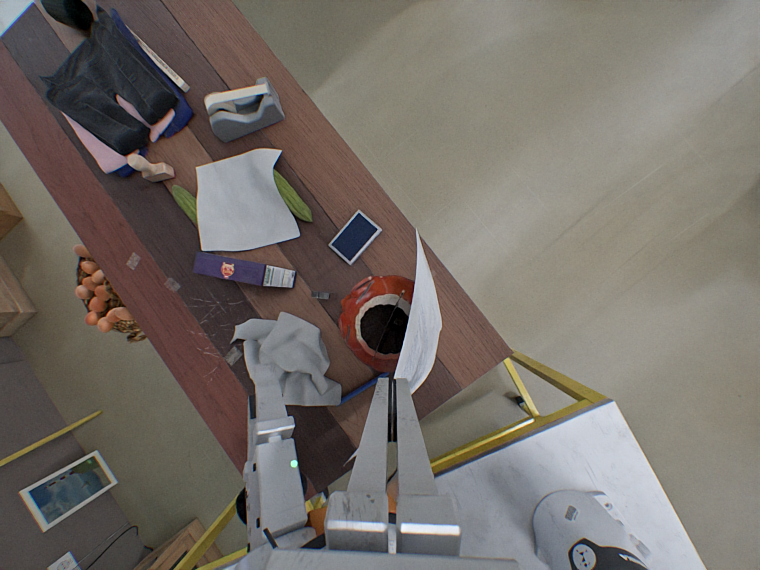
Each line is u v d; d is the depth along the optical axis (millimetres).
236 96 511
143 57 572
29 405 1535
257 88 516
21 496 1309
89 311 995
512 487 532
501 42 1334
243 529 1487
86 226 626
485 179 1342
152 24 607
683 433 1241
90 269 951
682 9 1242
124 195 614
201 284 592
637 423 1263
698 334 1234
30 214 1649
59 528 1342
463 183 1354
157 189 605
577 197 1294
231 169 583
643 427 1260
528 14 1319
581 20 1292
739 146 1215
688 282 1239
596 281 1284
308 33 1447
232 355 582
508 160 1330
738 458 1215
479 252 1345
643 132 1261
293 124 569
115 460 1579
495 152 1337
